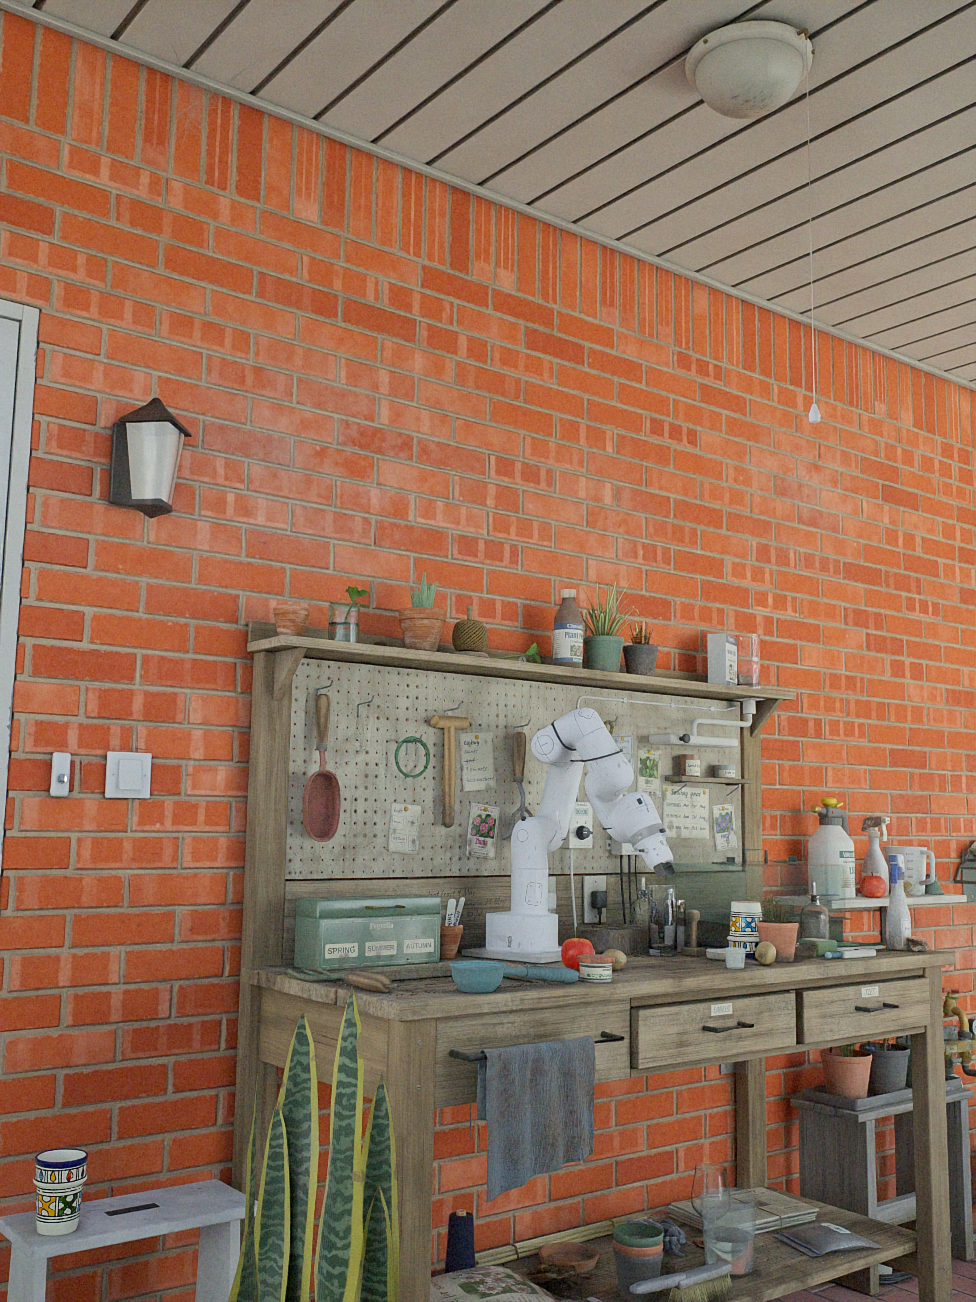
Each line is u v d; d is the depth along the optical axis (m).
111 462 2.396
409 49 2.486
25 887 2.229
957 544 4.202
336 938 2.397
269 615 2.583
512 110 2.695
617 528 3.225
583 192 3.043
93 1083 2.268
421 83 2.601
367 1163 1.650
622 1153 3.023
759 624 3.530
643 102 2.657
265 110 2.688
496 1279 2.381
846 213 3.126
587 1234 2.806
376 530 2.767
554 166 2.923
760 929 2.668
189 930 2.409
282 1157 1.746
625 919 3.007
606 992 2.243
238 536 2.557
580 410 3.186
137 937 2.345
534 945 2.624
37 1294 1.974
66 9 2.379
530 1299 2.309
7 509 2.288
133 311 2.466
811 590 3.690
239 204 2.637
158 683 2.421
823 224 3.186
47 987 2.235
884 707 3.853
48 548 2.315
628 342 3.319
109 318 2.434
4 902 2.204
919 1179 2.834
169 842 2.402
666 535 3.334
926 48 2.456
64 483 2.346
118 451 2.400
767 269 3.451
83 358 2.394
